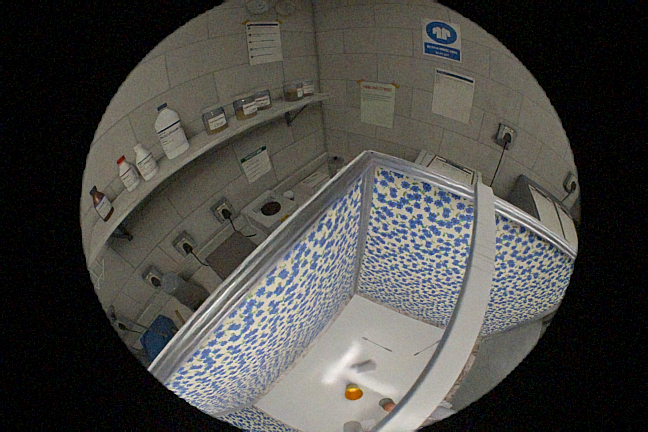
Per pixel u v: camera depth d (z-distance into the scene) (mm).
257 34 499
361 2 421
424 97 762
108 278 329
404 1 315
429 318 747
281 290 296
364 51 719
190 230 767
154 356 314
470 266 162
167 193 597
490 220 201
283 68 764
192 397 122
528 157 546
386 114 971
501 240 292
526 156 554
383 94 884
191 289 617
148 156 356
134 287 484
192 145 512
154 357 310
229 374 233
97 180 250
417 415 56
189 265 791
